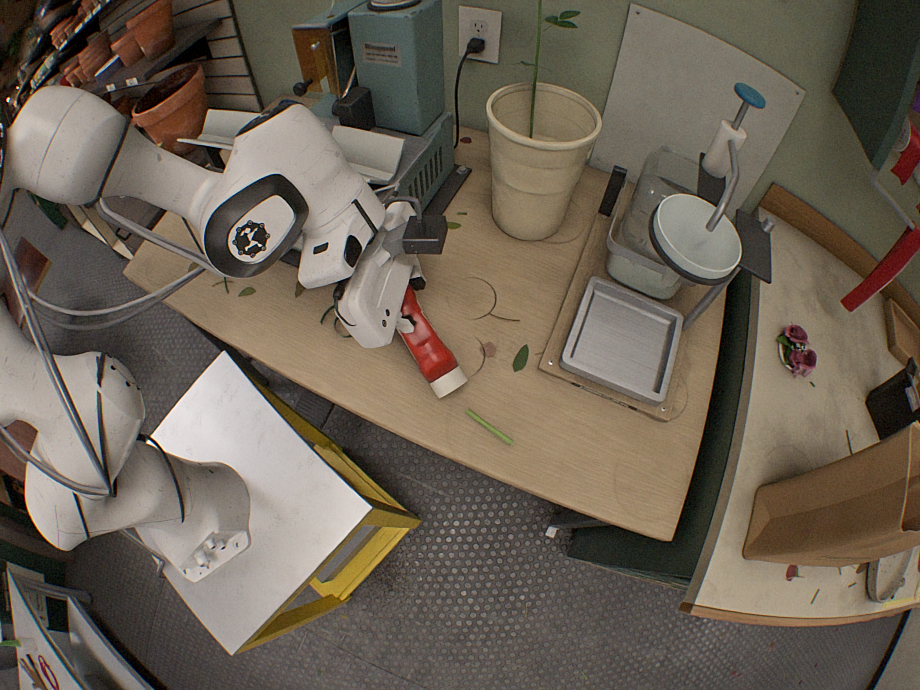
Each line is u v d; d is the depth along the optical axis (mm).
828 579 389
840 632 912
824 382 533
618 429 608
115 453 274
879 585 339
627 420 614
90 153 210
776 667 934
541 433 606
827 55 326
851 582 373
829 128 450
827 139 472
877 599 297
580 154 556
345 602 1118
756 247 408
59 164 182
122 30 708
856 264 624
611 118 709
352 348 656
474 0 588
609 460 589
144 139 305
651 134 697
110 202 917
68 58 643
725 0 378
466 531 1272
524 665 1074
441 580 1202
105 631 884
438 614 1152
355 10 456
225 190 336
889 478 208
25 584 411
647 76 592
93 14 320
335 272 406
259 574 524
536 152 541
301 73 887
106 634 877
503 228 744
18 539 564
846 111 336
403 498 1312
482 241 745
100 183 251
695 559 470
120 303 1606
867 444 481
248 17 725
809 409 514
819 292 609
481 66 726
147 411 1390
